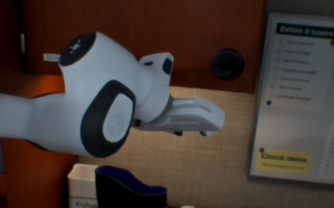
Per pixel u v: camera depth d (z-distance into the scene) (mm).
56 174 1085
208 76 781
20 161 866
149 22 762
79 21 780
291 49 1046
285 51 1049
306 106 1091
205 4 736
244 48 754
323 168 1145
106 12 767
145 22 763
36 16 789
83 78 538
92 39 548
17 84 819
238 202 1235
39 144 610
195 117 648
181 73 787
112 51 560
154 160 1226
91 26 780
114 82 555
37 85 913
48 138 583
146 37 772
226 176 1211
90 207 1140
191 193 1246
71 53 550
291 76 1069
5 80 771
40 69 826
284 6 1024
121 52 576
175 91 1142
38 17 789
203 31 753
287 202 1212
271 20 1029
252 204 1231
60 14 780
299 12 1024
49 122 572
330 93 1071
